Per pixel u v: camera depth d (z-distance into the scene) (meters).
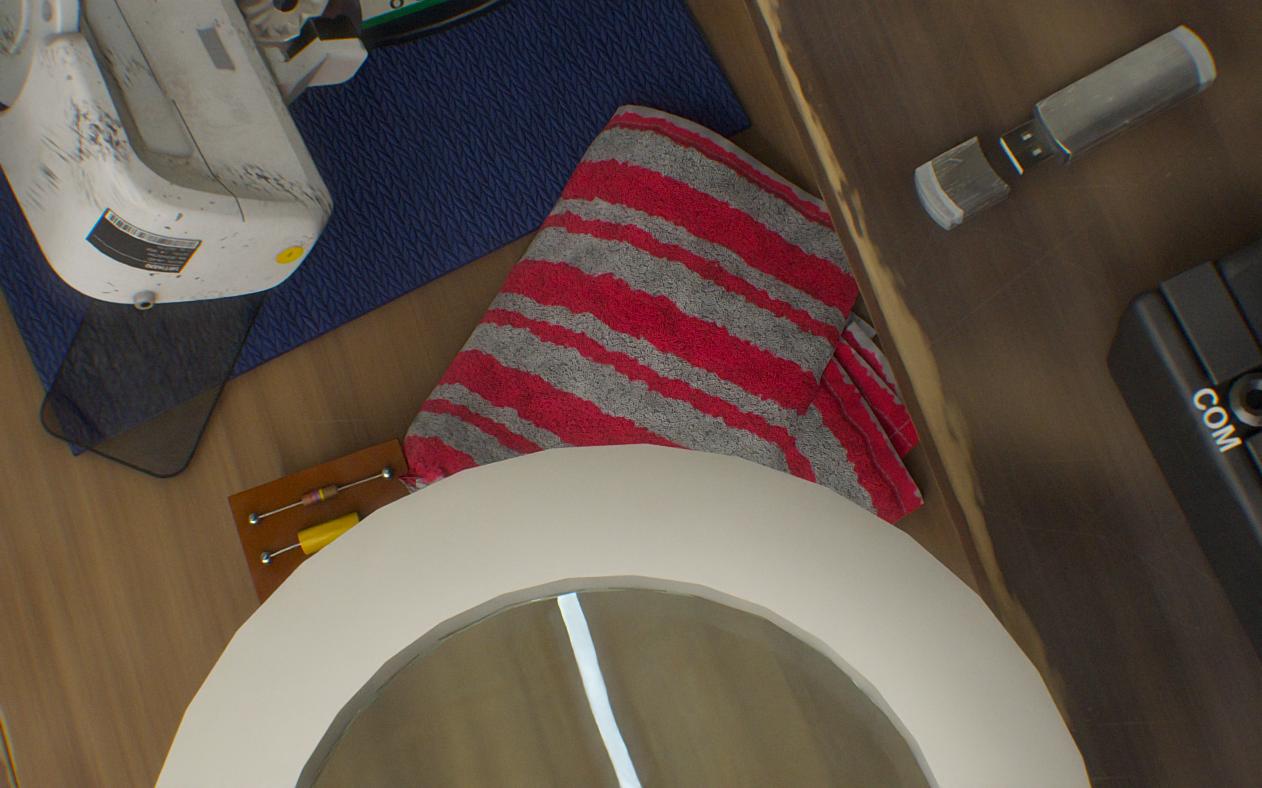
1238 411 0.444
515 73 0.918
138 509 0.879
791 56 0.518
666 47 0.918
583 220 0.876
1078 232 0.503
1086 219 0.504
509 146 0.909
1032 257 0.502
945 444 0.492
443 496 0.432
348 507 0.831
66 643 0.865
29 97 0.609
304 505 0.828
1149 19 0.517
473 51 0.921
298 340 0.891
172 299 0.627
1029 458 0.490
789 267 0.871
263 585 0.824
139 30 0.626
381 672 0.419
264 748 0.412
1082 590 0.481
